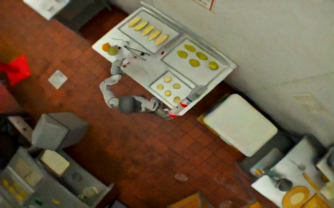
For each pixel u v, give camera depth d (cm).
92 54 274.1
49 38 276.8
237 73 187.7
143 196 277.5
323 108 111.0
